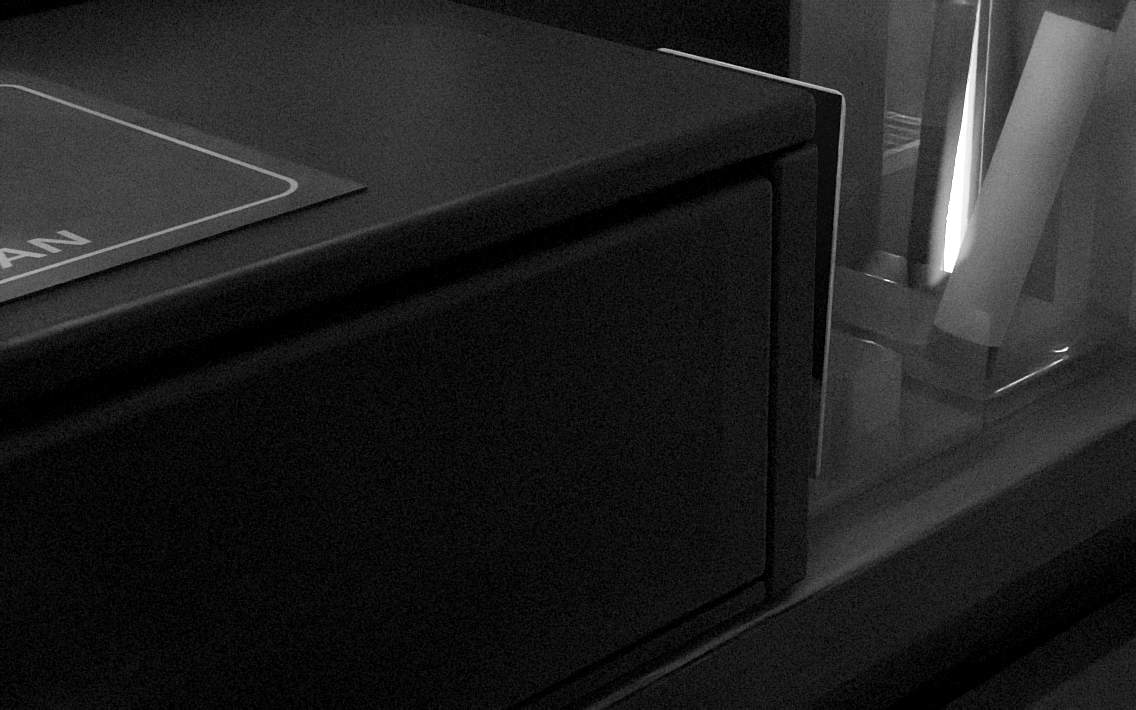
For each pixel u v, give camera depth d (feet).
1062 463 1.493
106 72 1.266
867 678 1.482
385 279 1.004
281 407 0.969
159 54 1.303
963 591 1.447
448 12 1.385
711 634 1.282
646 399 1.149
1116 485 1.557
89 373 0.900
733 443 1.214
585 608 1.163
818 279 1.393
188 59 1.290
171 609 0.958
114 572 0.929
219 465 0.953
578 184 1.075
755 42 1.689
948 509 1.427
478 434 1.065
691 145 1.128
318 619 1.024
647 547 1.186
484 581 1.099
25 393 0.880
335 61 1.276
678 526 1.201
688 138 1.127
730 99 1.178
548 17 1.522
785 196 1.196
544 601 1.138
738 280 1.175
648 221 1.114
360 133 1.135
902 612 1.400
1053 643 1.618
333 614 1.030
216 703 0.993
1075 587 1.658
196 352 0.957
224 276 0.941
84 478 0.903
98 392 0.918
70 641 0.923
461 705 1.115
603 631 1.180
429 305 1.017
